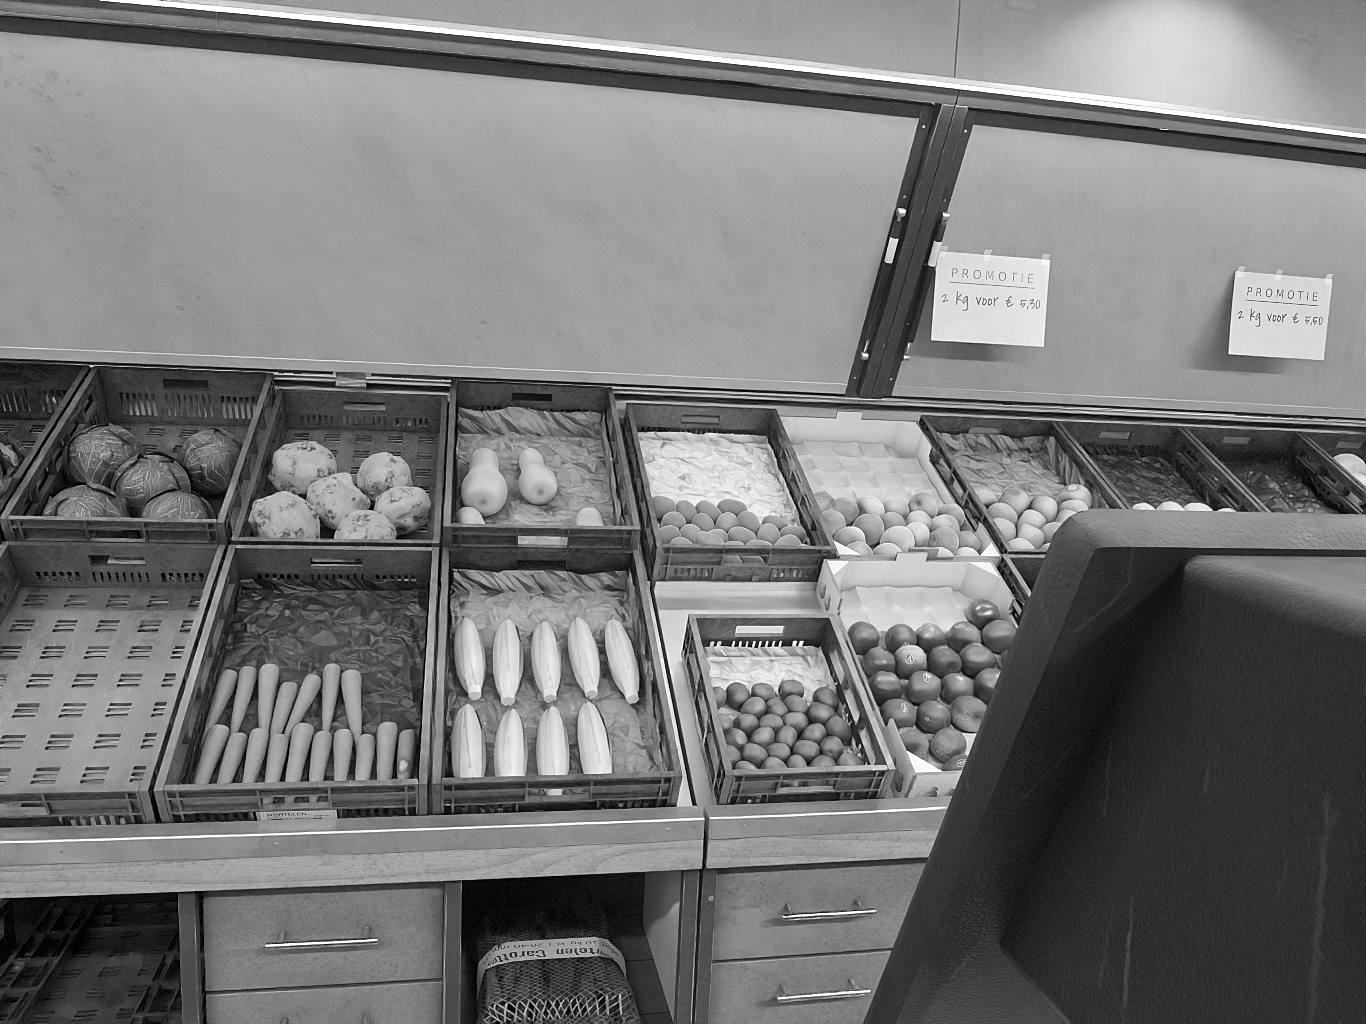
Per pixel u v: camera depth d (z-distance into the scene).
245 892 1.625
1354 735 0.120
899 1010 0.212
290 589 2.072
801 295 2.516
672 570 2.245
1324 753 0.124
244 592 2.056
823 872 1.816
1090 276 2.600
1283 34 2.399
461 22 2.052
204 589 1.902
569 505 2.439
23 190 2.101
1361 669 0.119
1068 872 0.177
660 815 1.703
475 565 2.119
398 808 1.654
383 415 2.571
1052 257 2.550
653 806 1.746
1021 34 2.276
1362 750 0.119
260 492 2.250
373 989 1.689
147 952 2.084
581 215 2.311
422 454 2.535
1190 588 0.148
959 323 2.525
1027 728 0.168
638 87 2.154
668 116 2.203
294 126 2.104
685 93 2.176
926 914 0.198
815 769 1.749
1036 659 0.163
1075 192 2.449
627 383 2.597
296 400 2.511
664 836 1.692
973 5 2.246
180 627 1.958
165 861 1.546
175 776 1.632
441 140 2.165
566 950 2.161
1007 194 2.428
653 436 2.709
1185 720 0.149
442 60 2.066
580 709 1.874
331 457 2.305
